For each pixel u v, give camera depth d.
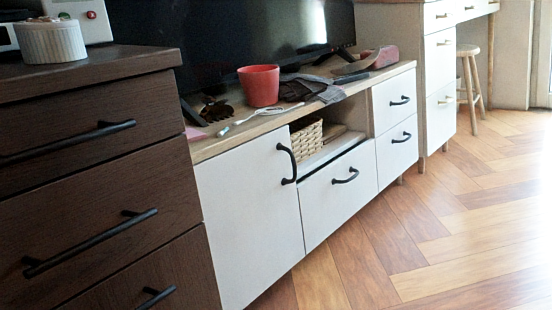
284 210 1.225
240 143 1.058
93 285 0.664
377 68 1.680
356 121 1.625
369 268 1.442
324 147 1.494
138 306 0.726
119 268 0.692
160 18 1.079
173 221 0.768
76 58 0.635
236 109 1.243
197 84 1.191
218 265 1.038
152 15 1.060
